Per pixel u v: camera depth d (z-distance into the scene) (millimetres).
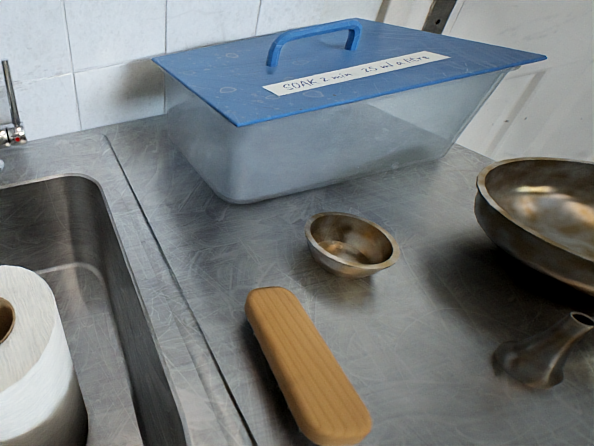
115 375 408
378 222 333
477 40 623
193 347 257
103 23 491
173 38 519
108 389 397
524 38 638
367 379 228
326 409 190
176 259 330
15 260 535
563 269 233
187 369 246
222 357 251
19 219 498
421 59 346
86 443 357
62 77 525
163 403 266
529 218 303
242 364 246
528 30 630
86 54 511
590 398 204
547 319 242
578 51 677
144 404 344
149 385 307
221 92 348
